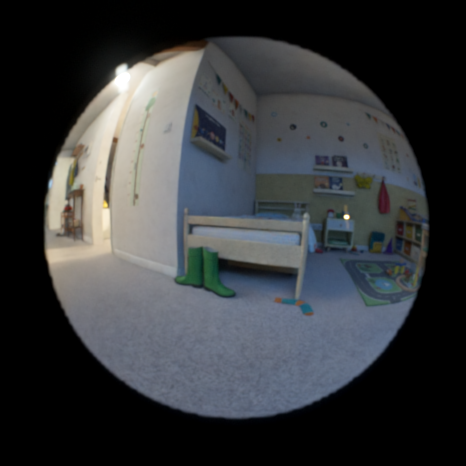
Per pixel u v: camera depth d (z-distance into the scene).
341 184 2.190
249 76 1.966
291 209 2.479
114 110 1.632
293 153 2.447
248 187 2.411
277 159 2.550
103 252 1.549
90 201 1.781
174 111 1.105
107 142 1.756
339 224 1.972
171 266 1.192
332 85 1.691
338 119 2.080
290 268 1.263
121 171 1.389
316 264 1.586
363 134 1.942
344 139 2.102
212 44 0.998
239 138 1.990
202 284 1.048
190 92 1.042
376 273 1.167
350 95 1.744
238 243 1.020
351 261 1.610
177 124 1.096
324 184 2.287
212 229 1.113
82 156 2.098
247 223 0.991
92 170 1.762
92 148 1.829
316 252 2.072
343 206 2.235
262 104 2.531
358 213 2.148
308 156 2.365
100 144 1.675
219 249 1.070
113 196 1.461
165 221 1.180
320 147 2.276
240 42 1.012
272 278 1.254
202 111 1.215
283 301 0.885
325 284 1.101
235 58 1.479
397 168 1.735
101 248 1.694
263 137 2.595
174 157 1.116
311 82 1.826
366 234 2.115
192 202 1.284
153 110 1.200
